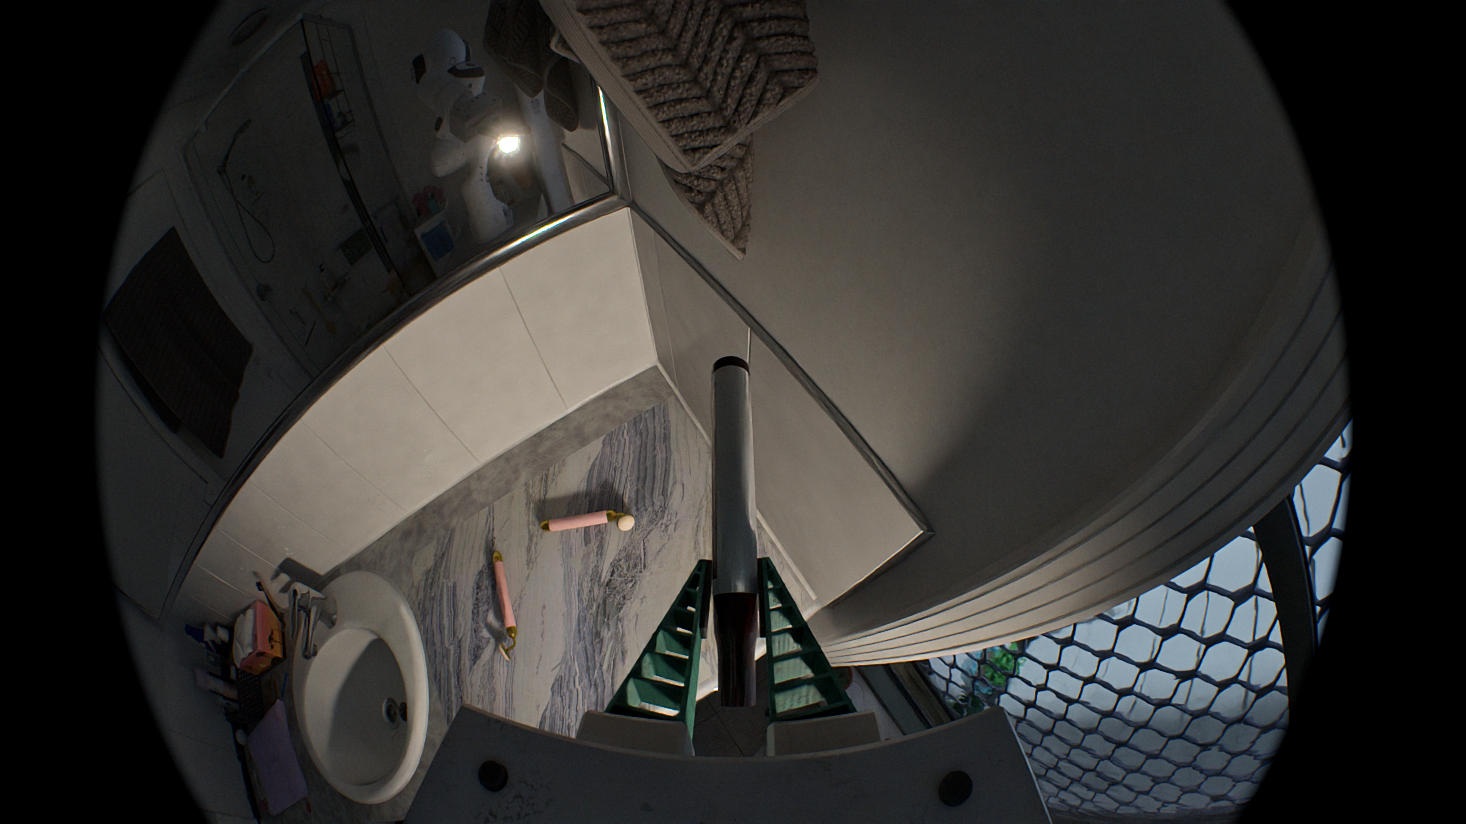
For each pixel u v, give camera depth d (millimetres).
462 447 536
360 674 411
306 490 332
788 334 282
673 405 645
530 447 606
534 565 493
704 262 355
